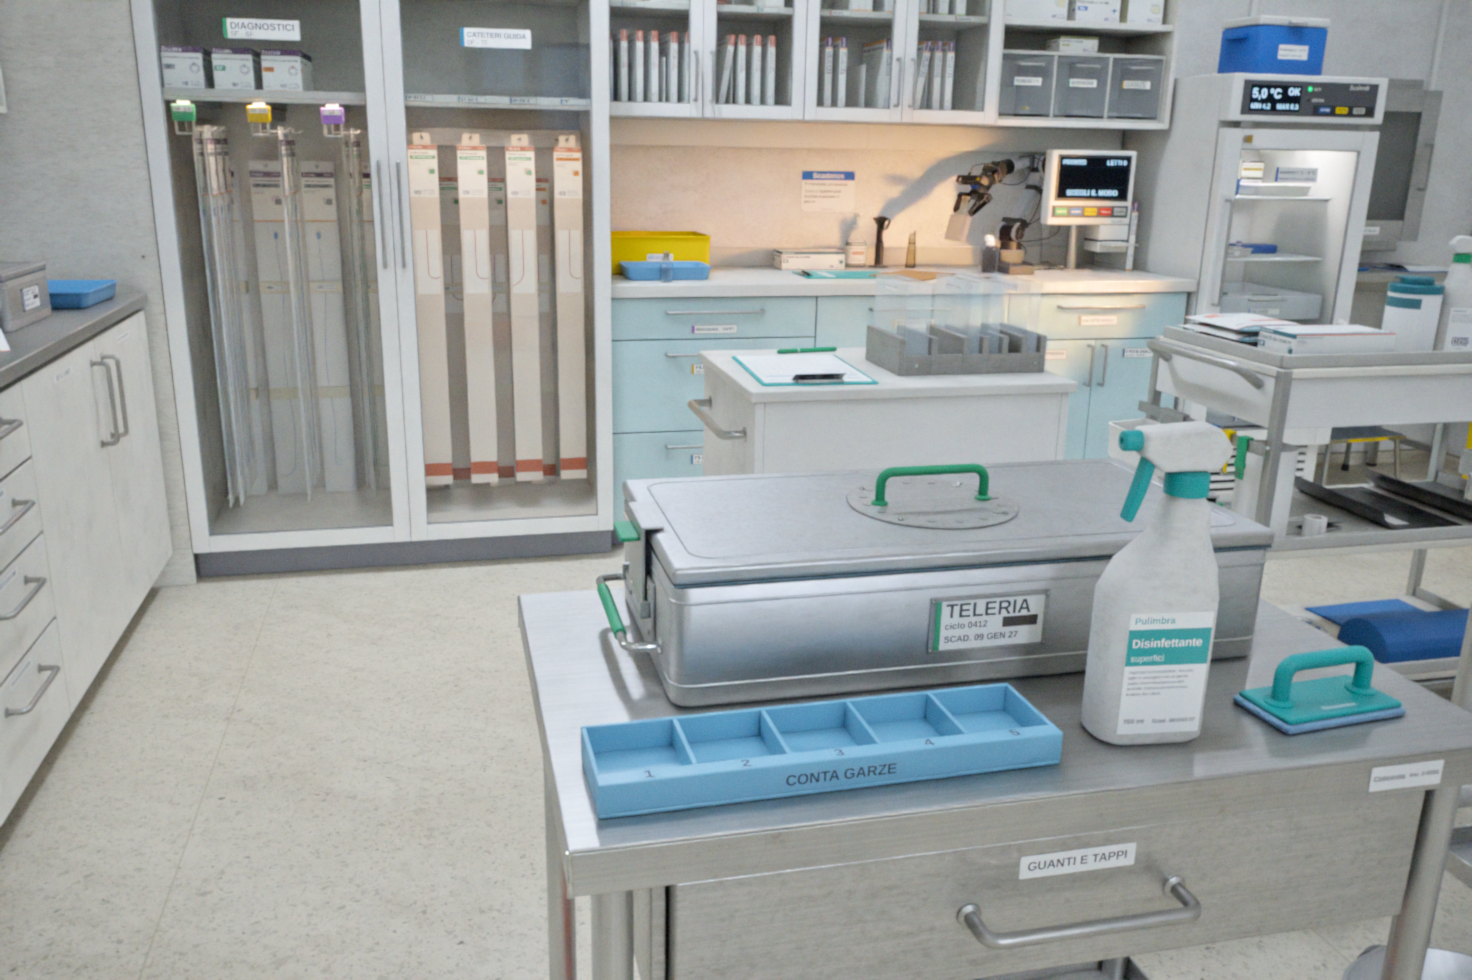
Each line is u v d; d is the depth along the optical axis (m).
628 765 0.928
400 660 3.176
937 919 0.923
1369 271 4.725
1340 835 0.997
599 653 1.142
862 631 1.048
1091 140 4.635
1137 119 4.499
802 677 1.046
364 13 3.358
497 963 2.010
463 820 2.432
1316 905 1.013
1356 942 2.104
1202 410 4.363
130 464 3.187
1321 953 2.073
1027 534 1.098
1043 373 2.412
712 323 3.921
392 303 3.591
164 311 3.453
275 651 3.218
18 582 2.322
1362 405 2.556
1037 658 1.099
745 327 3.951
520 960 2.018
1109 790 0.917
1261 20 4.131
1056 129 4.589
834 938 0.905
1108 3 4.238
